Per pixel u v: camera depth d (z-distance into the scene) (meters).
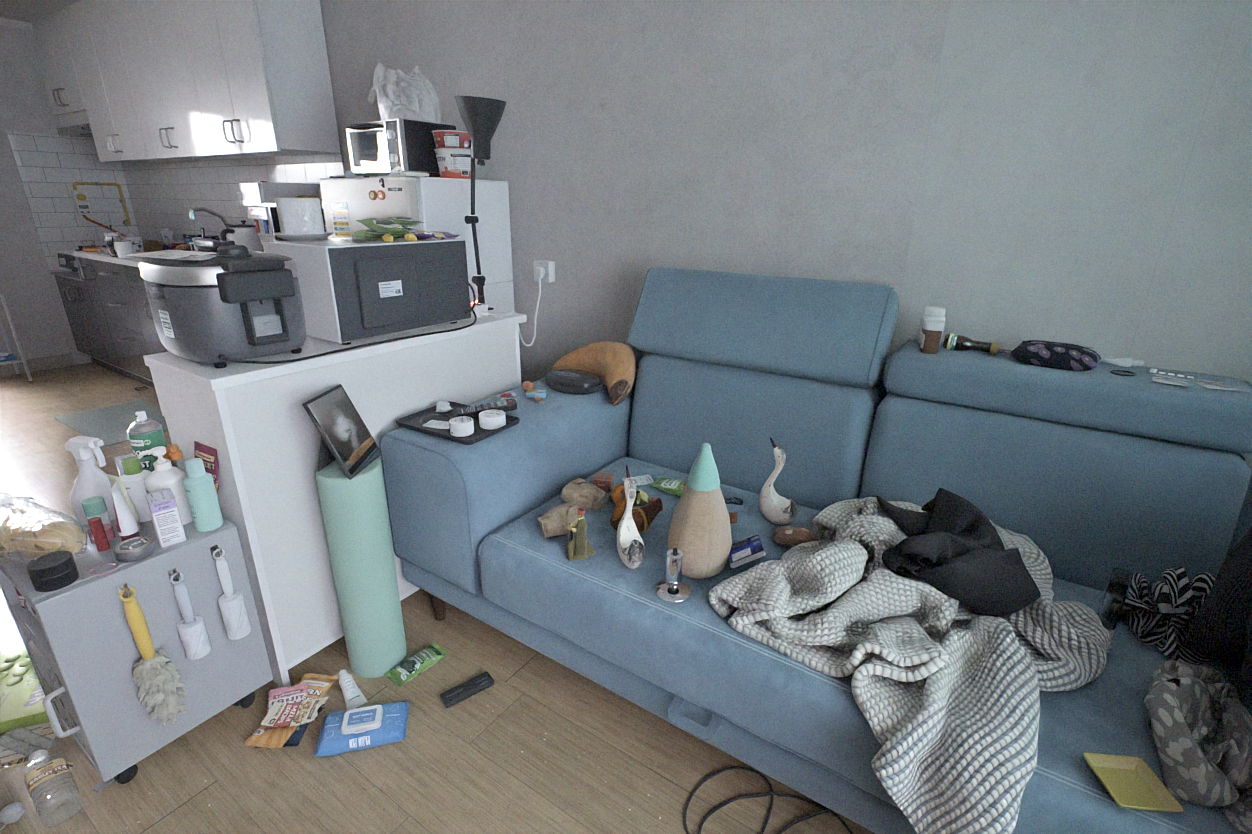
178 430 1.466
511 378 2.047
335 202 2.282
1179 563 1.264
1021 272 1.573
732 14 1.795
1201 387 1.275
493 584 1.490
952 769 0.909
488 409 1.673
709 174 1.972
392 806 1.266
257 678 1.486
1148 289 1.441
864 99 1.664
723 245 2.013
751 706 1.133
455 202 2.217
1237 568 0.952
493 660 1.671
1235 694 0.995
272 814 1.246
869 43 1.621
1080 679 1.023
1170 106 1.335
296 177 3.267
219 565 1.328
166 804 1.263
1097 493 1.323
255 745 1.377
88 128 3.851
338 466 1.463
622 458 1.978
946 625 1.118
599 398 1.937
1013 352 1.442
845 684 1.055
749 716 1.143
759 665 1.115
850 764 1.044
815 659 1.091
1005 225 1.564
